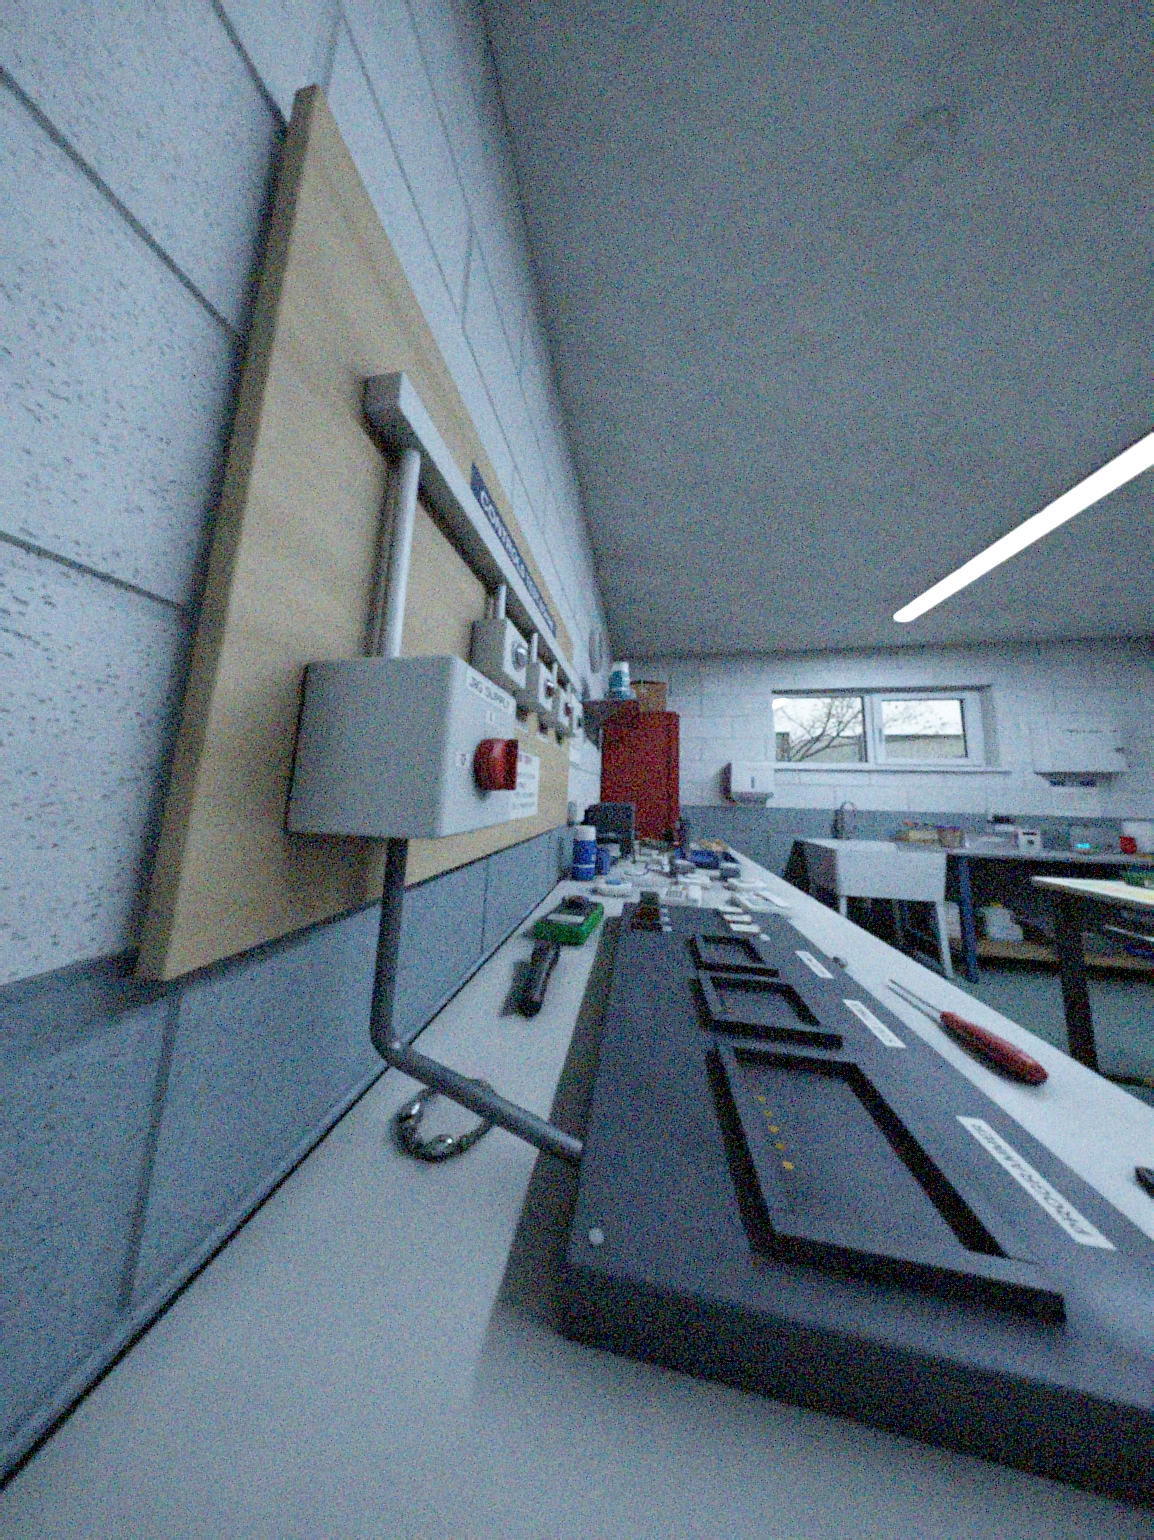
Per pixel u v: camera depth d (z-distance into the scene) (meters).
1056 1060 0.410
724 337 0.999
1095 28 0.589
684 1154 0.258
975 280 0.878
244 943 0.218
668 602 2.389
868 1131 0.279
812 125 0.680
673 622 2.666
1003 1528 0.145
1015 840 2.332
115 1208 0.193
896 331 0.977
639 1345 0.186
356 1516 0.144
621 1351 0.187
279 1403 0.170
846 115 0.670
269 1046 0.268
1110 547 1.777
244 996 0.251
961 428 1.227
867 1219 0.221
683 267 0.868
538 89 0.652
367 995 0.364
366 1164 0.279
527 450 0.832
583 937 0.683
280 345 0.235
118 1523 0.142
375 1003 0.297
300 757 0.244
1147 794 2.575
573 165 0.730
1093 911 1.232
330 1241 0.231
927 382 1.094
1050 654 2.790
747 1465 0.157
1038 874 2.620
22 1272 0.161
